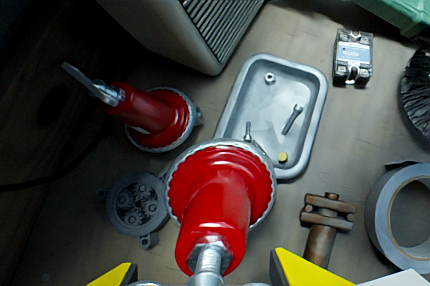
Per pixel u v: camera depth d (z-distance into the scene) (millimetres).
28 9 157
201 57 224
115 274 65
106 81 239
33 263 176
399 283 60
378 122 316
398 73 342
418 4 315
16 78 149
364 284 58
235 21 248
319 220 236
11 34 150
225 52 257
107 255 201
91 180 213
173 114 216
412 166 265
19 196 167
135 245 211
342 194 281
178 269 217
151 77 254
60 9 170
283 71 290
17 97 152
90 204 207
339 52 300
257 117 273
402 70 345
